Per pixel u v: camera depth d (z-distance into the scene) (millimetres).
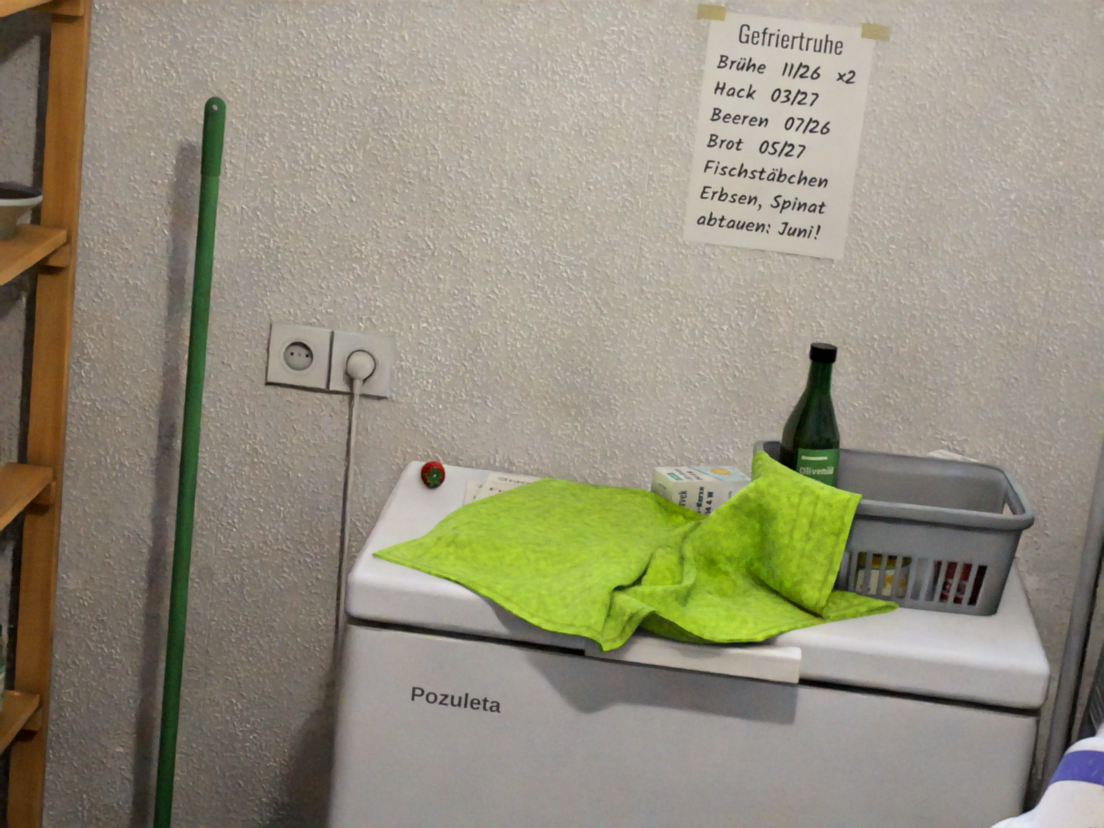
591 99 3158
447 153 3193
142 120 3217
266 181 3223
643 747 2785
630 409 3259
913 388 3218
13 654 3427
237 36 3177
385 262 3237
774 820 2794
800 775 2777
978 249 3164
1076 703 3309
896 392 3221
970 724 2744
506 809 2819
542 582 2788
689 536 2841
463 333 3252
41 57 3207
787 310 3206
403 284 3242
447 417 3284
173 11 3176
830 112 3134
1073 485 3233
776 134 3147
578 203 3194
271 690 3407
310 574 3358
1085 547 3215
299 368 3282
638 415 3260
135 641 3406
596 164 3179
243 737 3428
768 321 3212
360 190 3215
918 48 3106
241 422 3311
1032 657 2740
